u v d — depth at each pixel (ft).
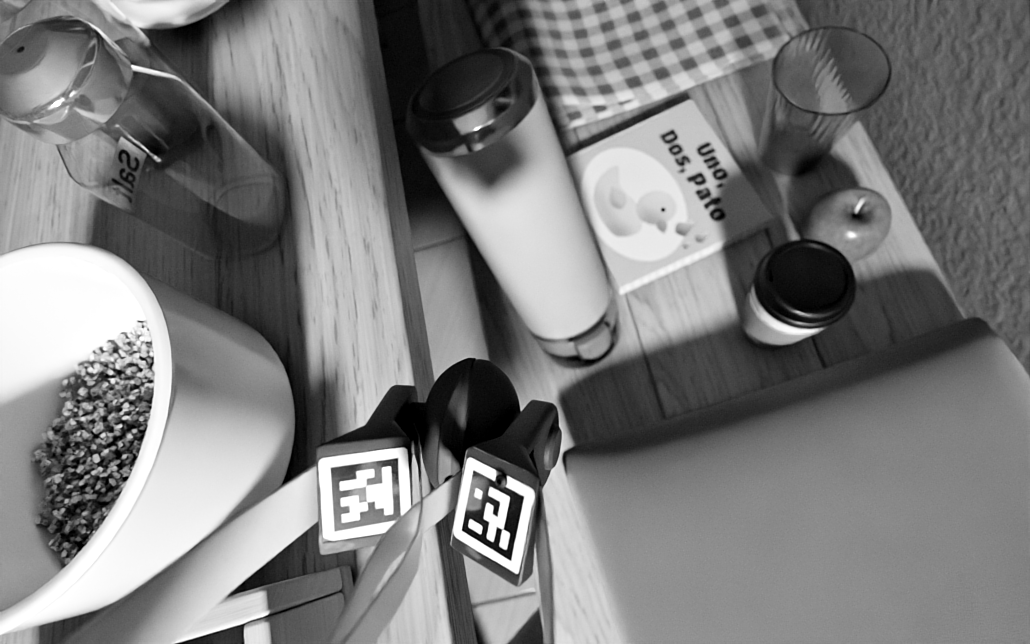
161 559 0.448
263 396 0.533
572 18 1.908
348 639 0.233
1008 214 1.293
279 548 0.331
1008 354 1.174
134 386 0.605
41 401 0.598
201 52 0.843
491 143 0.910
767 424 1.168
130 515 0.391
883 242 1.503
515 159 0.949
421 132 0.927
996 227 1.337
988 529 1.012
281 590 0.437
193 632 0.418
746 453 1.141
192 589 0.269
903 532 1.034
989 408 1.085
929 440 1.079
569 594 1.372
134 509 0.392
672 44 1.781
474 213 1.045
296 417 0.620
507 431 0.390
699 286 1.560
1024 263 1.285
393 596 0.275
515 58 0.932
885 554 1.028
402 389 0.457
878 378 1.168
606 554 1.185
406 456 0.370
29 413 0.589
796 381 1.268
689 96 1.764
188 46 0.853
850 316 1.458
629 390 1.504
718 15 1.785
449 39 2.031
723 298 1.536
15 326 0.541
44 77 0.447
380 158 0.720
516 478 0.341
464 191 0.998
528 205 1.026
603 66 1.807
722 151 1.615
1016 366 1.152
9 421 0.571
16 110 0.452
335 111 0.754
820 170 1.603
